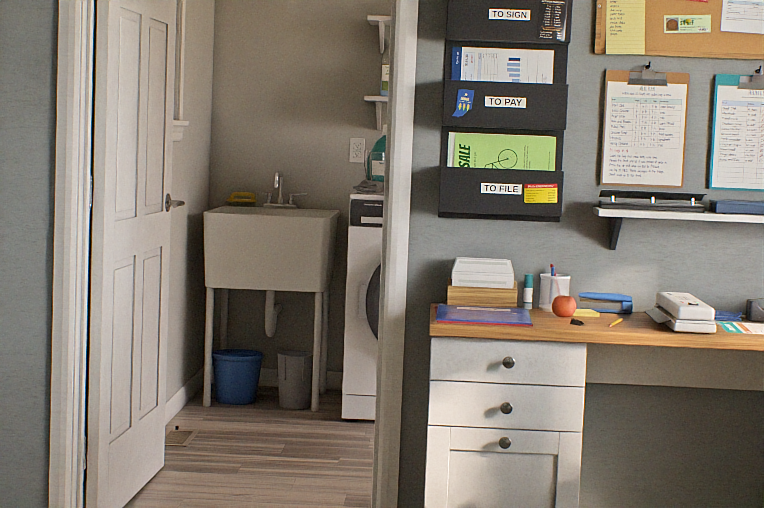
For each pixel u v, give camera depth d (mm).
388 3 6542
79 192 3937
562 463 3495
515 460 3507
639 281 3890
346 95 6585
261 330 6693
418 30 3858
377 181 5998
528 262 3899
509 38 3776
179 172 5861
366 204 5826
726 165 3842
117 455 4336
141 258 4525
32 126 3924
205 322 6701
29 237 3950
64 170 3913
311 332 6684
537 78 3846
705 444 3920
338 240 6643
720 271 3879
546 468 3505
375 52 6563
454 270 3835
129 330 4421
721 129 3835
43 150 3928
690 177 3861
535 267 3899
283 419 5940
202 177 6442
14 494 4013
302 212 6530
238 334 6699
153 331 4748
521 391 3484
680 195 3795
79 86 3907
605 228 3882
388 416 3933
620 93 3838
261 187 6637
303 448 5408
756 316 3767
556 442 3492
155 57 4598
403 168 3876
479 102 3793
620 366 3867
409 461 3958
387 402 3930
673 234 3876
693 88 3841
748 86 3819
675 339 3434
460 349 3482
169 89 4812
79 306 3992
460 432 3499
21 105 3920
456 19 3778
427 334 3927
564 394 3481
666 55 3825
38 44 3904
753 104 3826
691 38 3817
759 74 3831
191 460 5140
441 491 3513
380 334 3976
